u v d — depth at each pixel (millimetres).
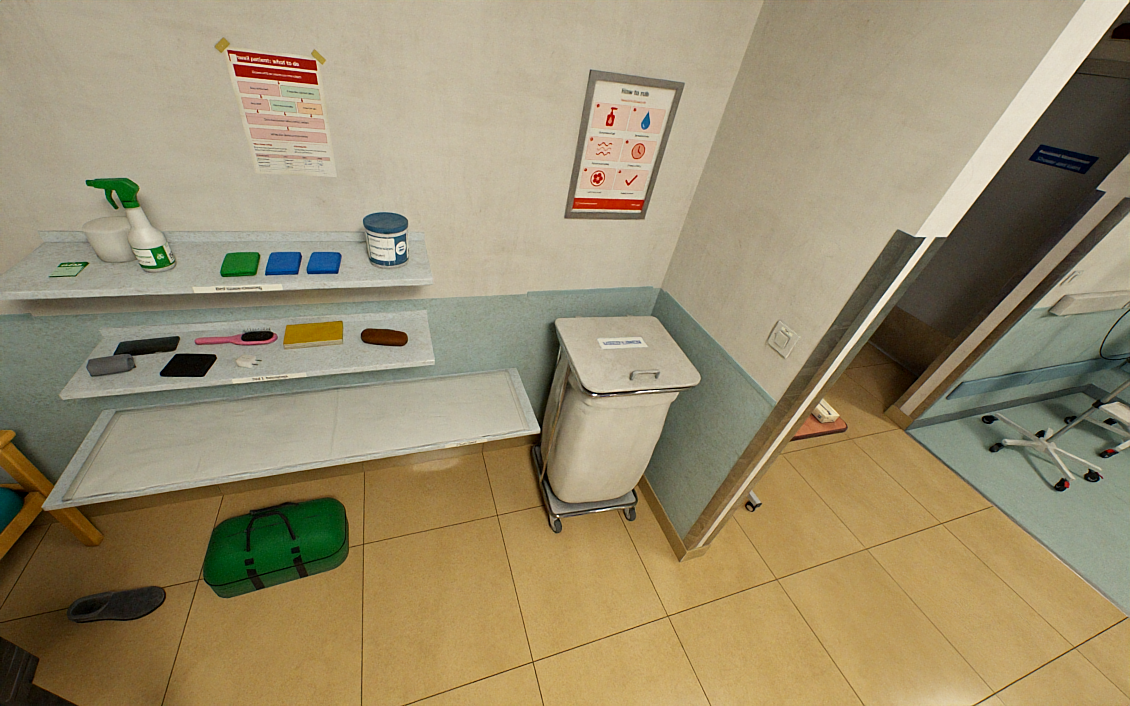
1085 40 765
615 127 1396
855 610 1876
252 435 1470
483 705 1447
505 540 1912
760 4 1299
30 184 1051
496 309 1719
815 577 1973
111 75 975
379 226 1182
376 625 1588
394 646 1544
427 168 1305
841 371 1268
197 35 977
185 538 1737
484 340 1802
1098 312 2622
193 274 1100
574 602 1745
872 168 1044
